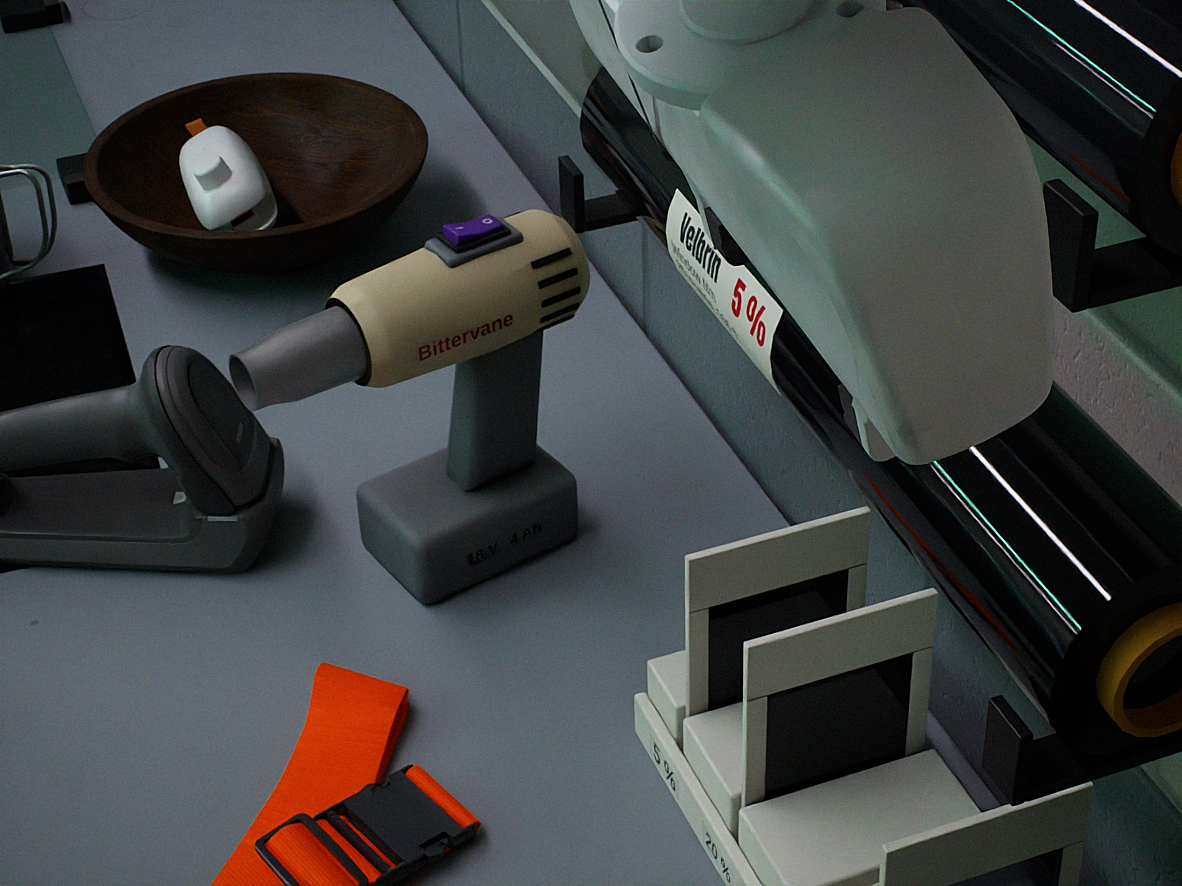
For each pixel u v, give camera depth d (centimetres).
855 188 43.6
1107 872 104.4
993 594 80.9
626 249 151.6
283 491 136.6
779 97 45.8
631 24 50.0
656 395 144.1
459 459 127.5
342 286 118.2
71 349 150.6
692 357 143.9
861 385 47.8
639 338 149.7
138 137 163.7
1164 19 66.2
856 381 48.0
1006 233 44.0
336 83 167.3
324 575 129.6
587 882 109.2
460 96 180.4
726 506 134.0
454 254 118.7
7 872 110.7
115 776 116.2
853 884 102.8
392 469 138.1
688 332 143.4
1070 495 80.3
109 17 195.3
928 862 91.3
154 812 114.0
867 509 108.7
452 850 111.2
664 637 124.2
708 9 49.3
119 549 129.4
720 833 107.9
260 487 128.5
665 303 146.5
